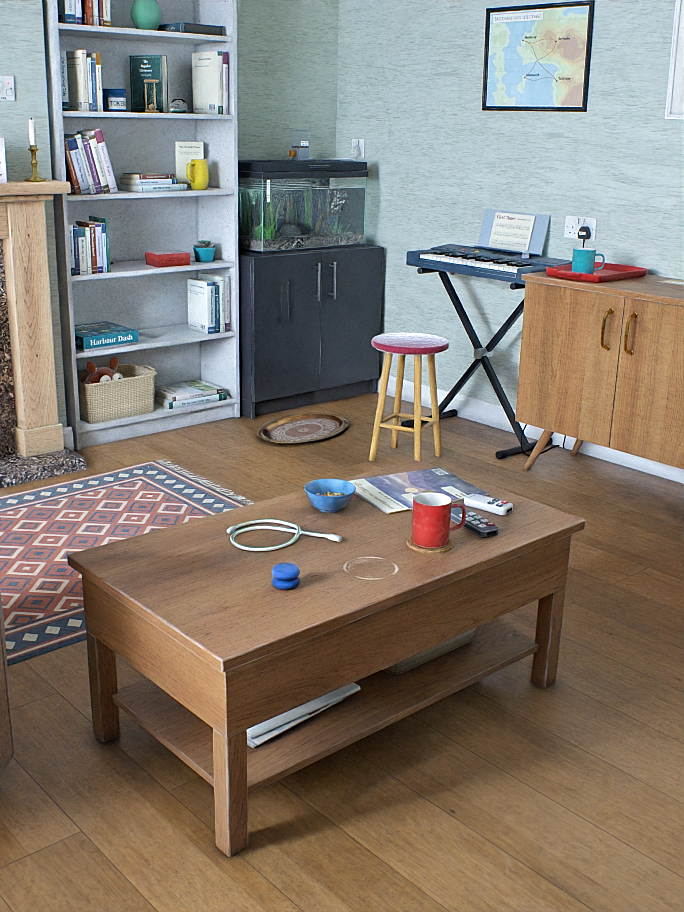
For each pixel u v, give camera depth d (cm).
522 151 409.7
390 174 468.3
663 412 335.5
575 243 399.2
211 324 434.5
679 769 209.7
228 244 432.7
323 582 194.6
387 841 186.9
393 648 197.4
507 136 413.9
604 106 377.3
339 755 212.4
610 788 203.2
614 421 350.9
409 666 225.1
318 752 195.1
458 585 206.2
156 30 389.5
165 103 402.5
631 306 336.9
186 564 201.0
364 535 217.3
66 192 355.5
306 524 222.5
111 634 200.2
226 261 433.6
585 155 387.8
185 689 181.2
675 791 202.5
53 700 229.8
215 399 444.8
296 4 456.4
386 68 457.1
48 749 211.7
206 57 409.2
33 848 182.4
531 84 398.8
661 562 311.2
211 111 413.7
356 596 189.1
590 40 374.5
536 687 240.0
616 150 377.2
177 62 420.4
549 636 235.1
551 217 405.4
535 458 389.3
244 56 445.4
